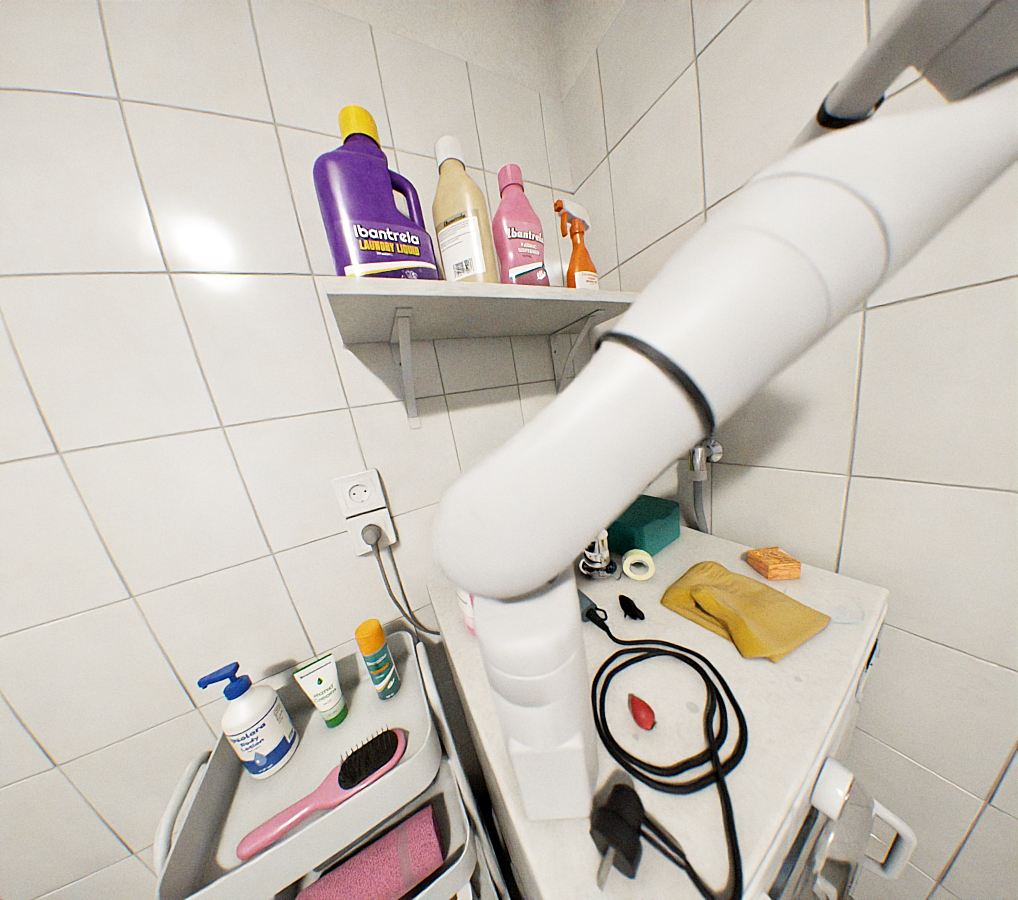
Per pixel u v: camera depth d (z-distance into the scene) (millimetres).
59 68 301
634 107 529
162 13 338
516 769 204
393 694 509
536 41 620
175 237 385
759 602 375
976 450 299
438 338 579
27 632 348
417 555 623
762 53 361
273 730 409
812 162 105
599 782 236
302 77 428
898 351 335
